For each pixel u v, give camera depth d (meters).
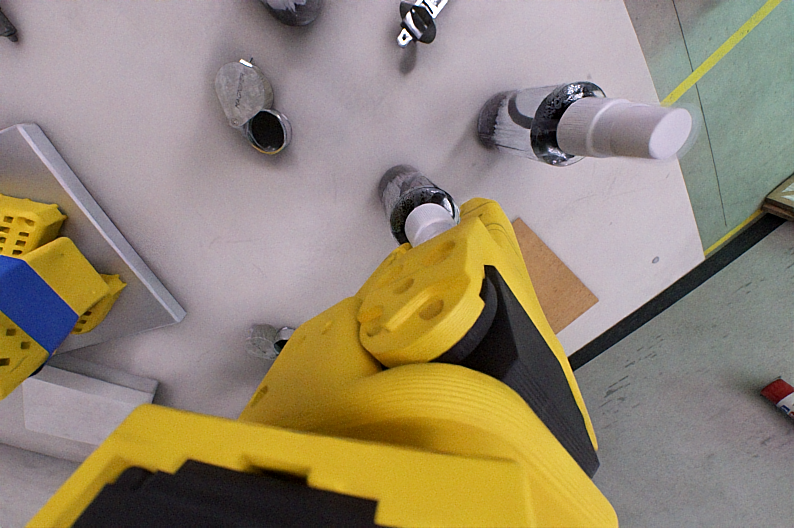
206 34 0.133
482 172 0.194
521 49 0.156
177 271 0.202
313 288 0.227
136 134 0.152
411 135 0.174
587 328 0.310
